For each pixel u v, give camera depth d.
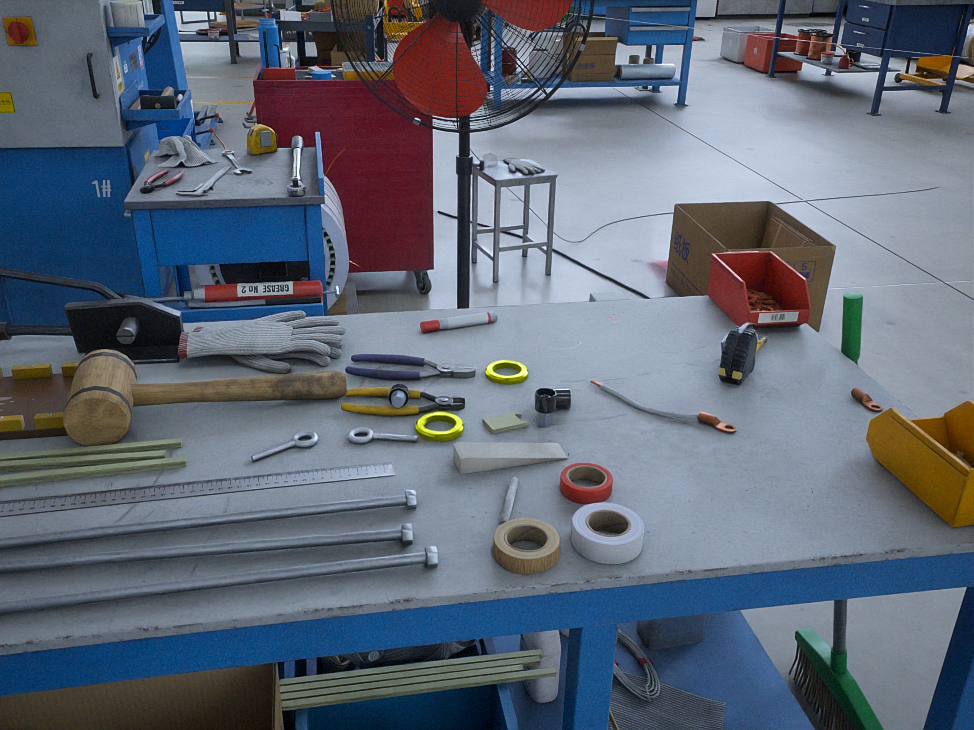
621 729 1.492
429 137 3.354
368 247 3.504
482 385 1.242
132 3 2.858
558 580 0.884
